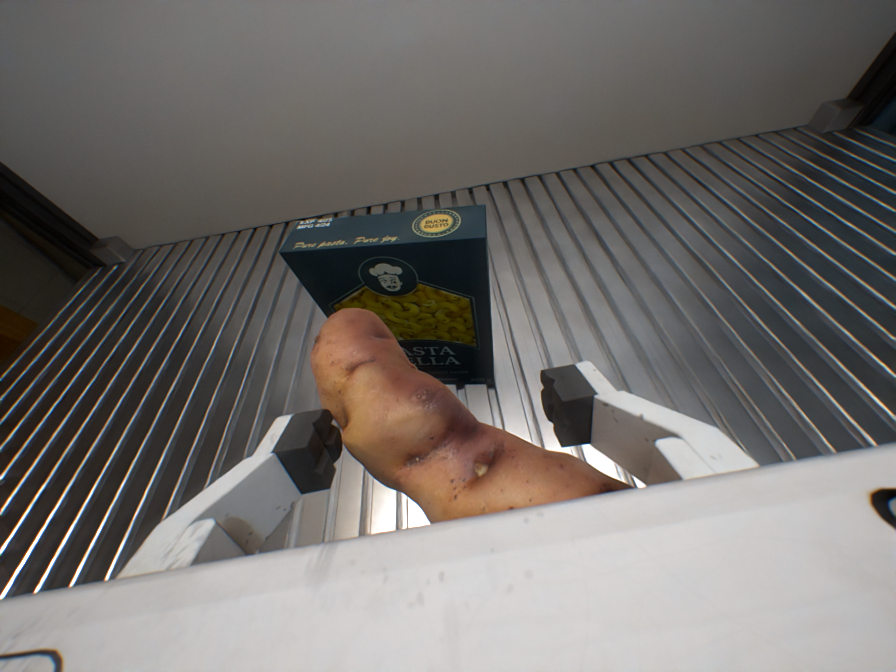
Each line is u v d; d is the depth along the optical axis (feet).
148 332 1.527
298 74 1.393
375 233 0.639
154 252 1.959
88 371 1.396
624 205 1.612
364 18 1.274
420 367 1.014
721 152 1.752
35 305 4.344
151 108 1.437
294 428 0.280
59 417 1.260
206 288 1.657
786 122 1.776
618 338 1.123
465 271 0.656
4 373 1.465
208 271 1.743
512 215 1.665
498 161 1.788
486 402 1.045
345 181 1.791
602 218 1.546
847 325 1.033
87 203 1.744
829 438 0.846
